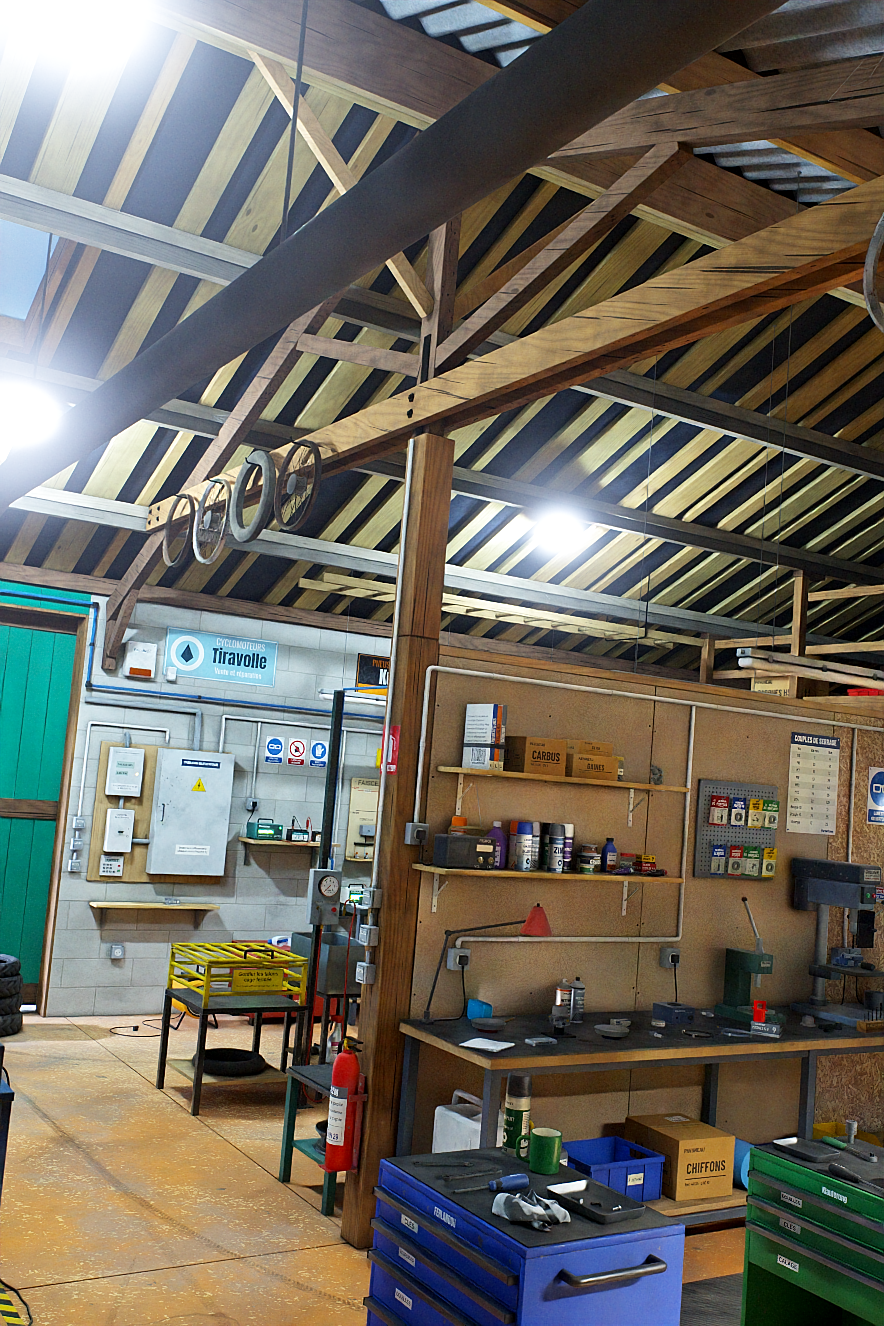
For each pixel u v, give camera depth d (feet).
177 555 28.754
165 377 7.202
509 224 20.801
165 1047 22.796
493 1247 8.599
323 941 24.656
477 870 16.030
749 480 29.207
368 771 32.648
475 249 21.237
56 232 18.891
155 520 26.106
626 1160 17.046
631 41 3.669
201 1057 21.279
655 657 37.399
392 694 16.596
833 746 20.805
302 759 31.640
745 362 24.918
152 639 29.683
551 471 27.679
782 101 11.829
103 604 29.089
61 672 29.336
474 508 28.727
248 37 15.145
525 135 4.191
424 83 16.354
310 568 30.118
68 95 17.316
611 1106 18.022
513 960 17.208
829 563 32.970
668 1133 16.792
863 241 10.546
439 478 16.867
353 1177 16.062
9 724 28.661
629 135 13.839
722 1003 19.256
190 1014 27.899
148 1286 14.169
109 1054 25.038
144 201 19.318
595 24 3.742
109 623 28.854
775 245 11.420
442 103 16.551
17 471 10.146
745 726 19.747
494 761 16.312
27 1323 13.013
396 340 23.072
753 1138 19.495
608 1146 17.200
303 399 24.247
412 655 16.534
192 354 6.792
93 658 28.916
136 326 21.617
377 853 16.386
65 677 29.382
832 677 17.802
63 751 29.290
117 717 29.162
